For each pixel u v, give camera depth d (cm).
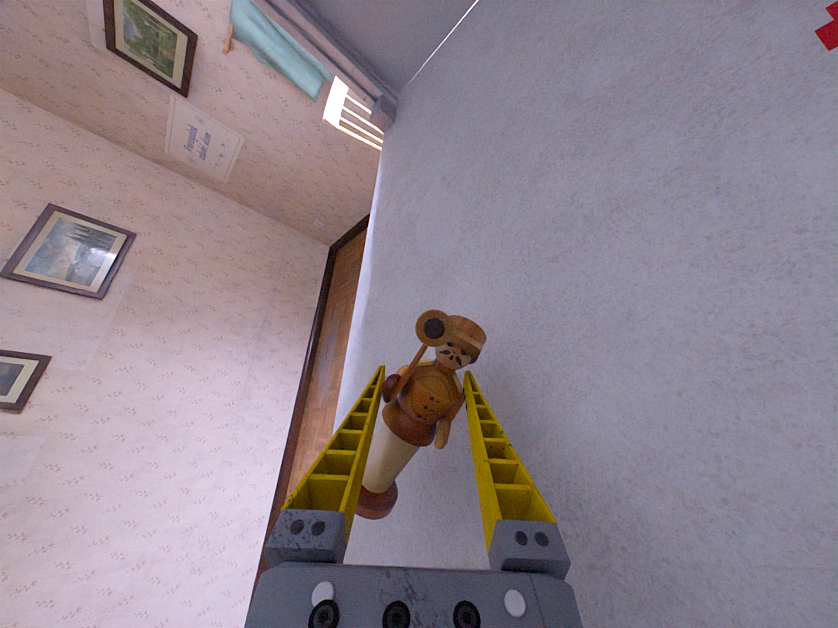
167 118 194.3
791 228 13.5
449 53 46.9
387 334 35.4
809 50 15.0
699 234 16.0
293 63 152.4
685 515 13.2
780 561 11.1
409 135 48.7
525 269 23.6
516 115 30.2
